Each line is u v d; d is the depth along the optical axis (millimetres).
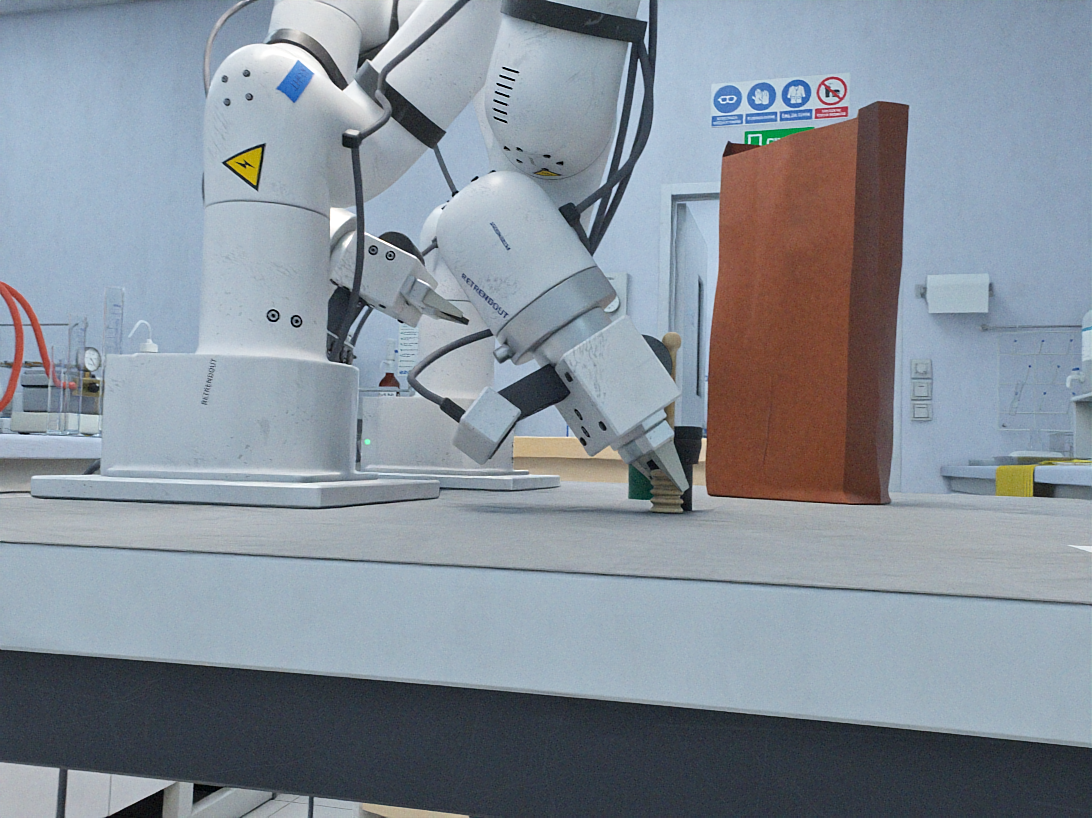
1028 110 4071
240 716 298
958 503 917
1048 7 4074
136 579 298
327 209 641
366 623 279
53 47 5423
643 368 556
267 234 606
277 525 405
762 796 259
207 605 292
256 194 605
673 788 265
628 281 4483
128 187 5245
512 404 539
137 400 586
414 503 620
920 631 242
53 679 315
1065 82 4040
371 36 901
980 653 239
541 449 1821
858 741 254
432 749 283
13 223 5432
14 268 5414
